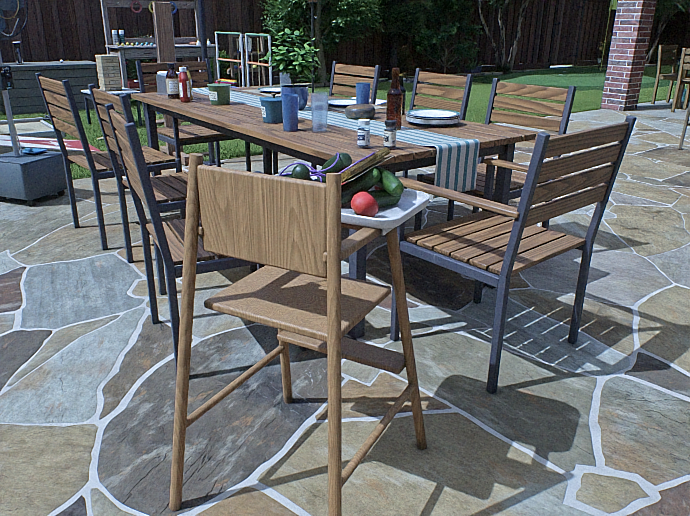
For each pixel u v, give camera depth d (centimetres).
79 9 909.5
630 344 241.1
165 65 434.9
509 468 173.6
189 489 164.4
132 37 966.8
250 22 1080.4
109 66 670.2
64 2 895.1
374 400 203.8
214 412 196.6
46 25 890.0
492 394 207.8
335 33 1063.2
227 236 132.2
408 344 161.6
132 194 230.5
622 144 207.1
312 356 229.8
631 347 238.9
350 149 226.2
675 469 174.1
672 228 377.3
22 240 343.5
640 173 512.9
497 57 1410.2
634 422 194.4
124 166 225.7
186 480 167.6
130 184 228.9
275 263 128.2
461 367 223.7
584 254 227.5
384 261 320.4
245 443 182.5
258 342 239.3
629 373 221.2
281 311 138.2
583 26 1660.3
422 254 217.7
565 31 1619.7
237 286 150.7
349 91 433.6
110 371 218.9
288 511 157.5
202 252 208.3
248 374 172.6
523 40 1529.8
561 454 179.5
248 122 282.0
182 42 918.1
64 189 424.5
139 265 311.2
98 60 669.9
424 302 274.6
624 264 320.4
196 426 189.8
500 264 201.3
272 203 123.5
